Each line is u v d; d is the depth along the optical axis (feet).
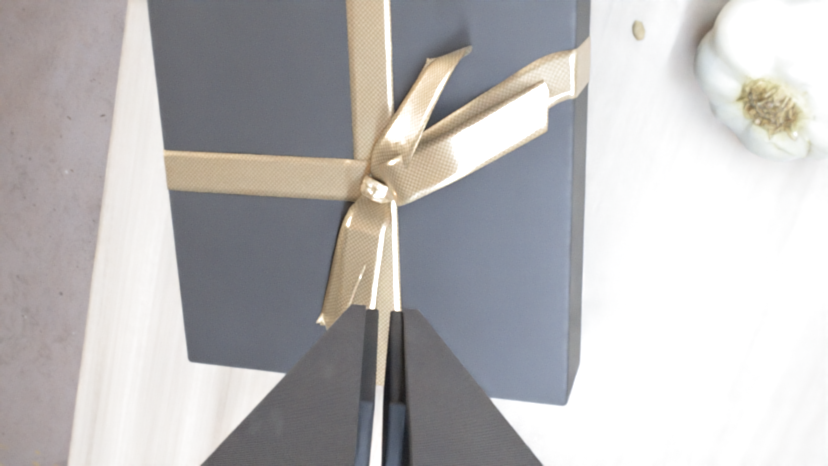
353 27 0.837
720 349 0.984
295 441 0.317
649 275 0.982
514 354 0.892
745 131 0.841
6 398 5.081
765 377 0.979
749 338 0.971
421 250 0.886
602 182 0.966
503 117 0.802
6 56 4.417
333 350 0.410
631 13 0.908
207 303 0.975
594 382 1.036
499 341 0.892
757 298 0.956
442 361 0.409
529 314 0.875
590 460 1.067
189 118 0.914
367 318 0.470
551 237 0.845
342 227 0.867
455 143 0.801
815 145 0.798
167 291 1.165
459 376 0.393
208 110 0.905
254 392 1.173
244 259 0.945
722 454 1.019
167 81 0.908
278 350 0.968
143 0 1.053
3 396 5.083
